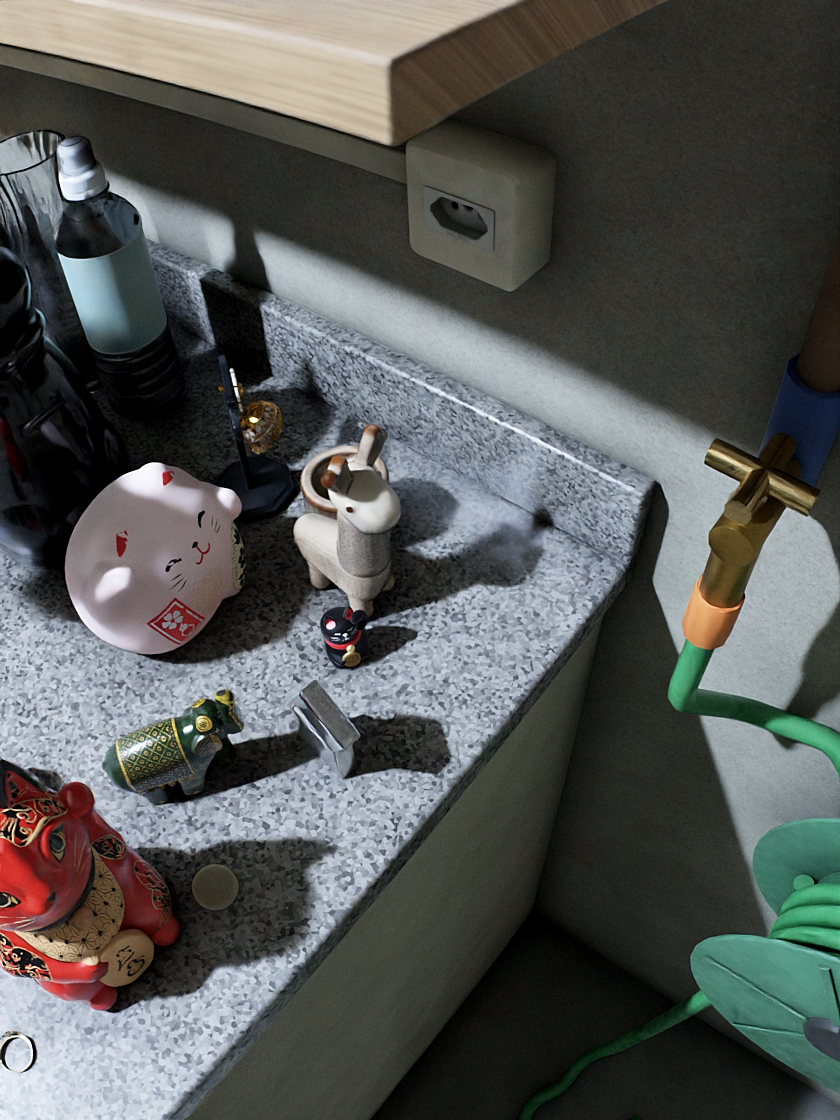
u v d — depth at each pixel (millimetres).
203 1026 427
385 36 167
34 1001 432
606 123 408
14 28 223
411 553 609
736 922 900
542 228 466
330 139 515
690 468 530
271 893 471
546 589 589
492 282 481
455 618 577
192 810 501
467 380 606
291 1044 570
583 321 506
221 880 471
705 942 615
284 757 521
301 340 660
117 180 705
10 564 610
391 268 577
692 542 571
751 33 333
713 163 388
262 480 639
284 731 531
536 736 694
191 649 566
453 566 601
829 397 391
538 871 1114
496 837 769
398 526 623
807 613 544
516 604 582
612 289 477
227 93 192
